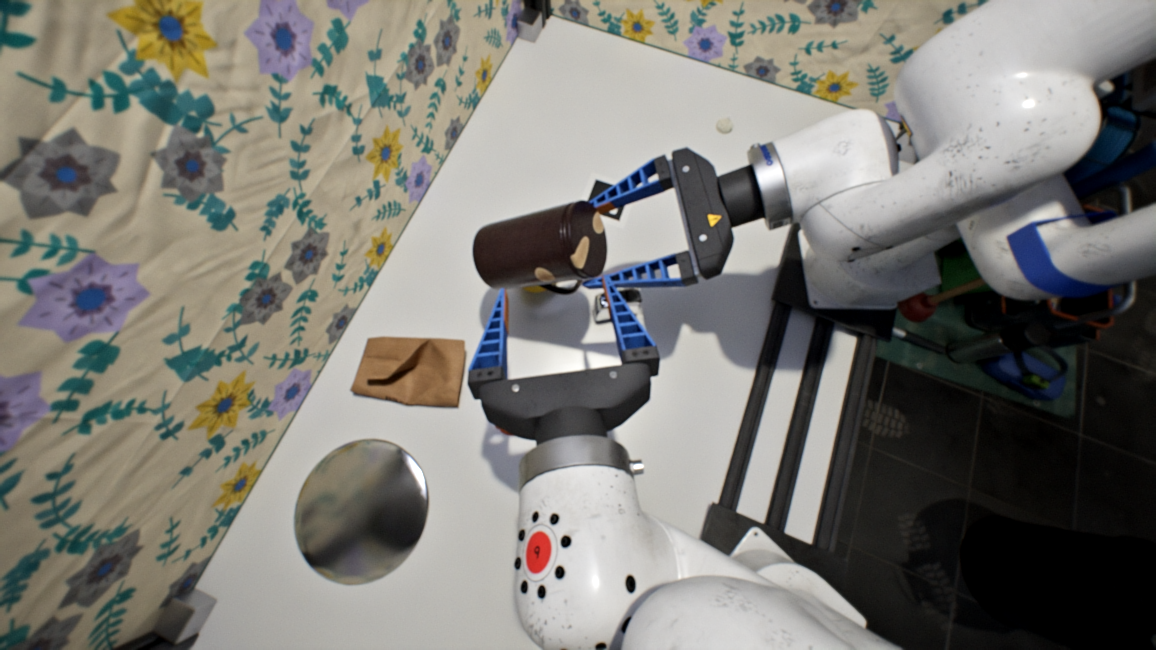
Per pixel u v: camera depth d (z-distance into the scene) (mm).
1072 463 1345
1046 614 1048
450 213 723
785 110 784
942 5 599
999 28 259
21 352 304
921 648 1201
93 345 345
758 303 674
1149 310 1494
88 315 334
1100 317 1207
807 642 153
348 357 650
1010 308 1385
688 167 416
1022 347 1224
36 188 280
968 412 1392
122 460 403
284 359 559
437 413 625
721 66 810
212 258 413
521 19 804
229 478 546
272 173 440
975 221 413
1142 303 1502
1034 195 381
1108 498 1315
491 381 343
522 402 314
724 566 246
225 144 384
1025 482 1329
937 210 294
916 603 1234
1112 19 228
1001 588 1150
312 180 492
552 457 264
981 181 271
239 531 579
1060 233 364
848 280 586
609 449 271
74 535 387
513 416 311
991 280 411
